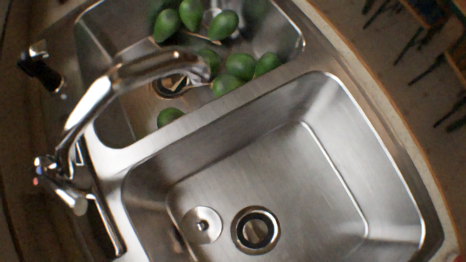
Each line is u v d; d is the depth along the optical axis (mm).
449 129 1304
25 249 205
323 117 480
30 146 333
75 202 161
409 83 1417
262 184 511
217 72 591
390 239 386
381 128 358
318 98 454
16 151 283
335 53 398
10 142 273
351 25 1580
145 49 614
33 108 367
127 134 506
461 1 782
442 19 1107
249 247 469
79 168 293
